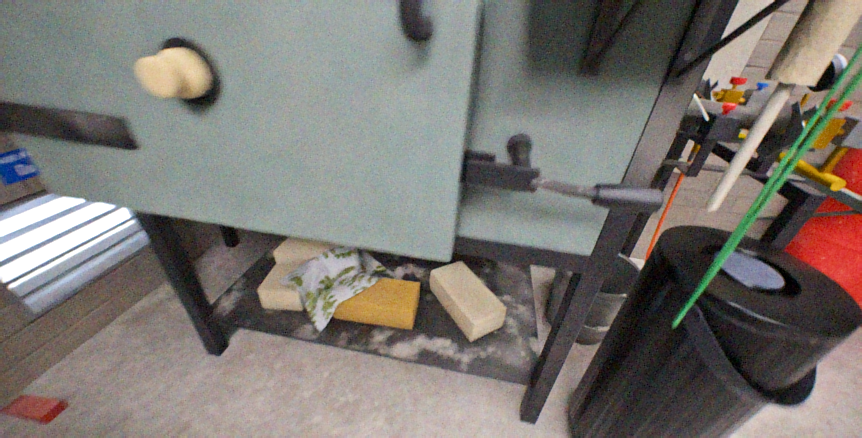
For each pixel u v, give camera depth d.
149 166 0.421
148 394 0.837
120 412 0.796
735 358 0.449
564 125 0.434
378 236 0.416
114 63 0.351
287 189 0.401
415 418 0.831
